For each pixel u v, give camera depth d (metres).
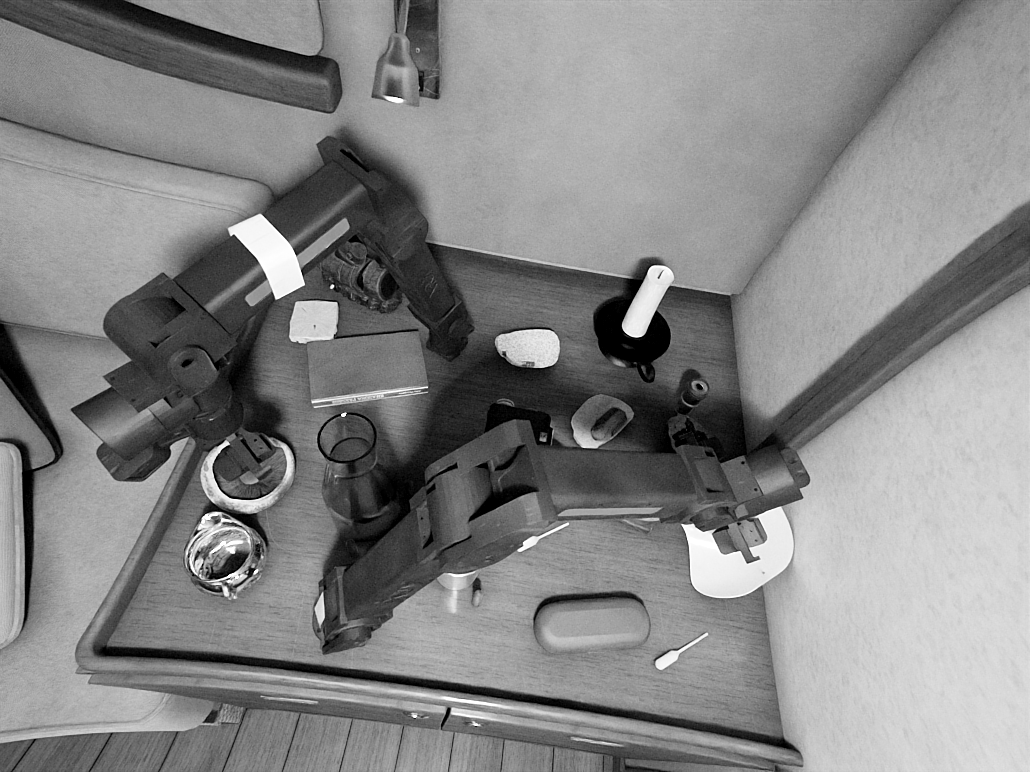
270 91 0.802
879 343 0.652
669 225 0.977
